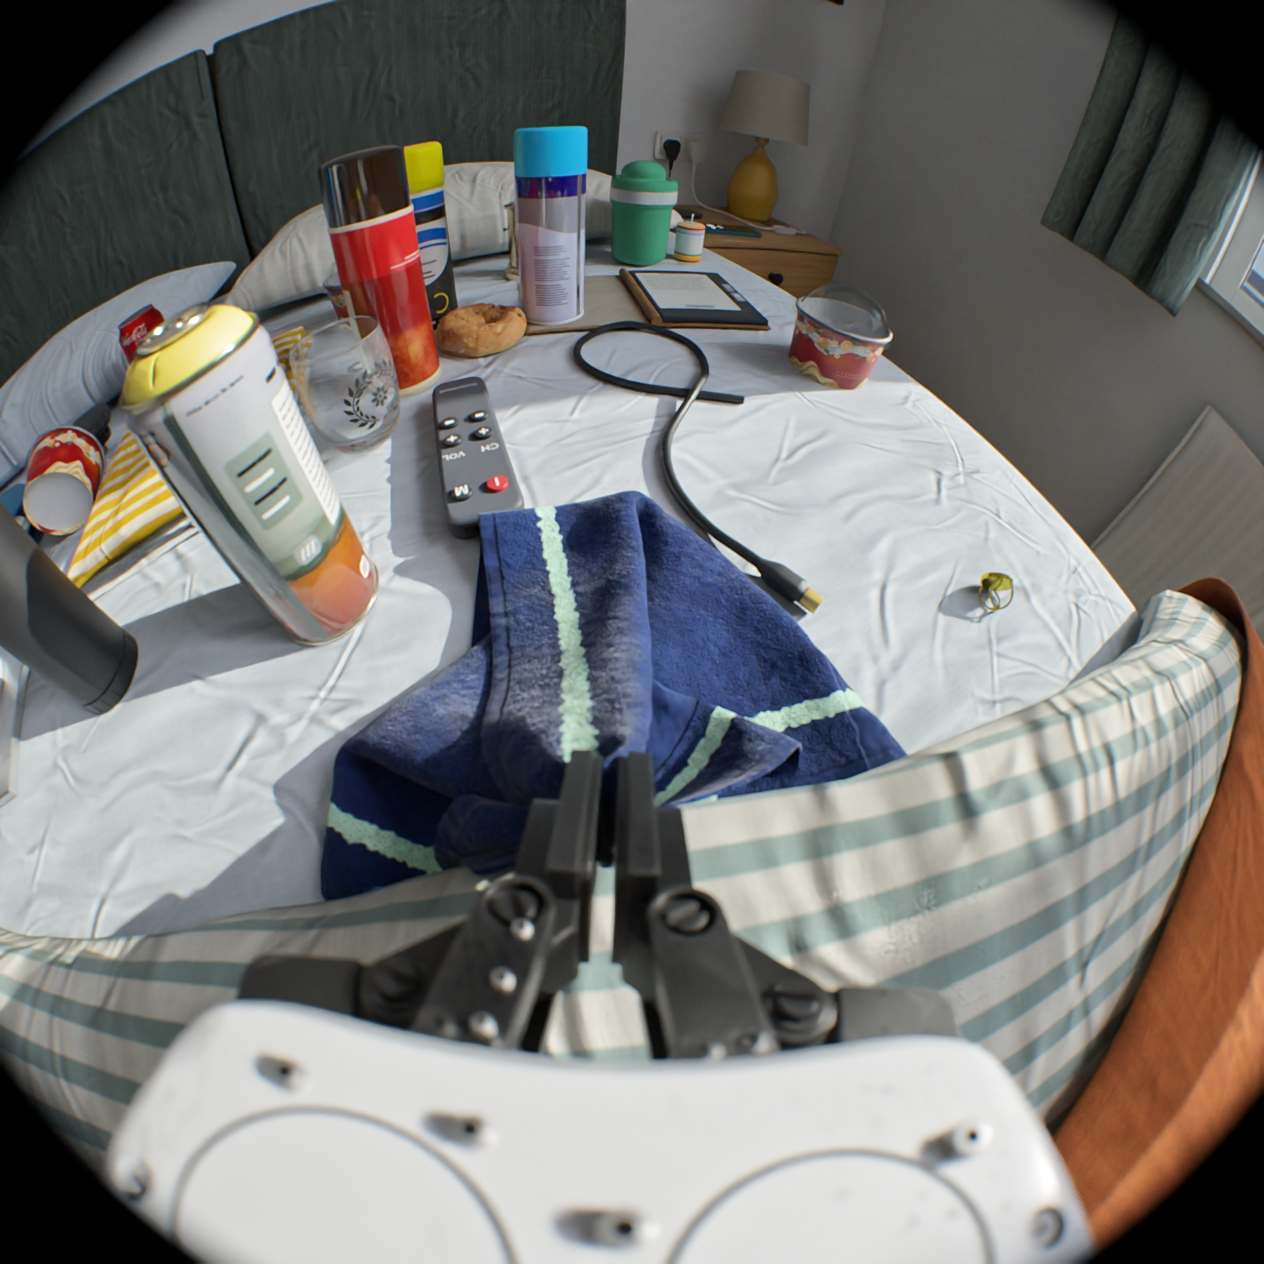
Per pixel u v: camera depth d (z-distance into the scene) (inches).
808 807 4.83
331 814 6.60
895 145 32.78
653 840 3.05
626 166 17.03
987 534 12.32
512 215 16.81
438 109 21.06
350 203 7.95
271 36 8.98
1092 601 11.43
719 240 30.60
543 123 25.54
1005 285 32.76
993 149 24.15
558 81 22.55
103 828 5.68
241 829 6.56
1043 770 4.37
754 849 4.56
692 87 27.76
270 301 16.52
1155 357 22.25
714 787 6.54
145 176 11.72
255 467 5.38
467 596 9.73
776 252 33.34
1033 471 39.83
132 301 13.48
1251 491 16.43
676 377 14.95
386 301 10.72
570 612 8.77
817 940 4.03
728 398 14.14
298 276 16.38
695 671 8.90
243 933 4.25
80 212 9.46
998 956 3.84
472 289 18.89
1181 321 18.16
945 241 35.78
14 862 4.16
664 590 9.56
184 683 7.85
